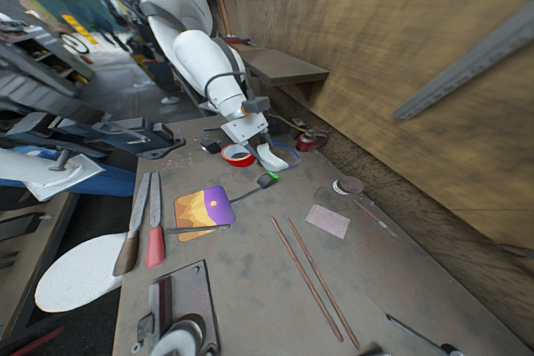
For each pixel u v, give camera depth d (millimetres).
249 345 190
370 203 334
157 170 384
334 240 279
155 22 182
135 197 329
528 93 109
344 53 222
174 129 507
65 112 136
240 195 339
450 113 151
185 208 312
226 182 363
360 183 316
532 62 103
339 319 208
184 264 247
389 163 242
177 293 216
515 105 116
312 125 441
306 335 197
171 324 193
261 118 294
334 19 211
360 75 216
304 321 206
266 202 329
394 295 227
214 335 190
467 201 173
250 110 209
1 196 831
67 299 488
